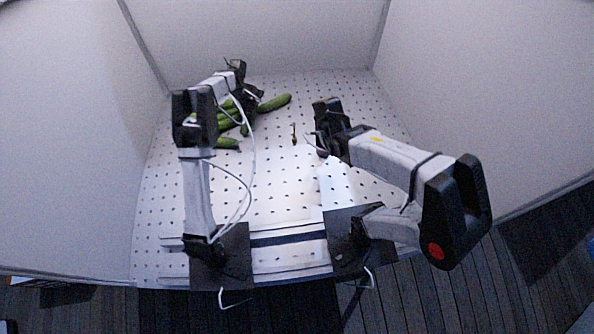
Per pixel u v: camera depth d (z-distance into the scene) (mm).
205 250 415
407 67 733
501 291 1100
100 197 466
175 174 714
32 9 196
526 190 323
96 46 430
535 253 1216
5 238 169
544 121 262
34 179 251
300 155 761
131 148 650
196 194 406
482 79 406
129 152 636
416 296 1162
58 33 282
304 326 1091
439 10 473
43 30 238
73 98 368
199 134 387
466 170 204
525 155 321
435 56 561
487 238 1333
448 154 598
